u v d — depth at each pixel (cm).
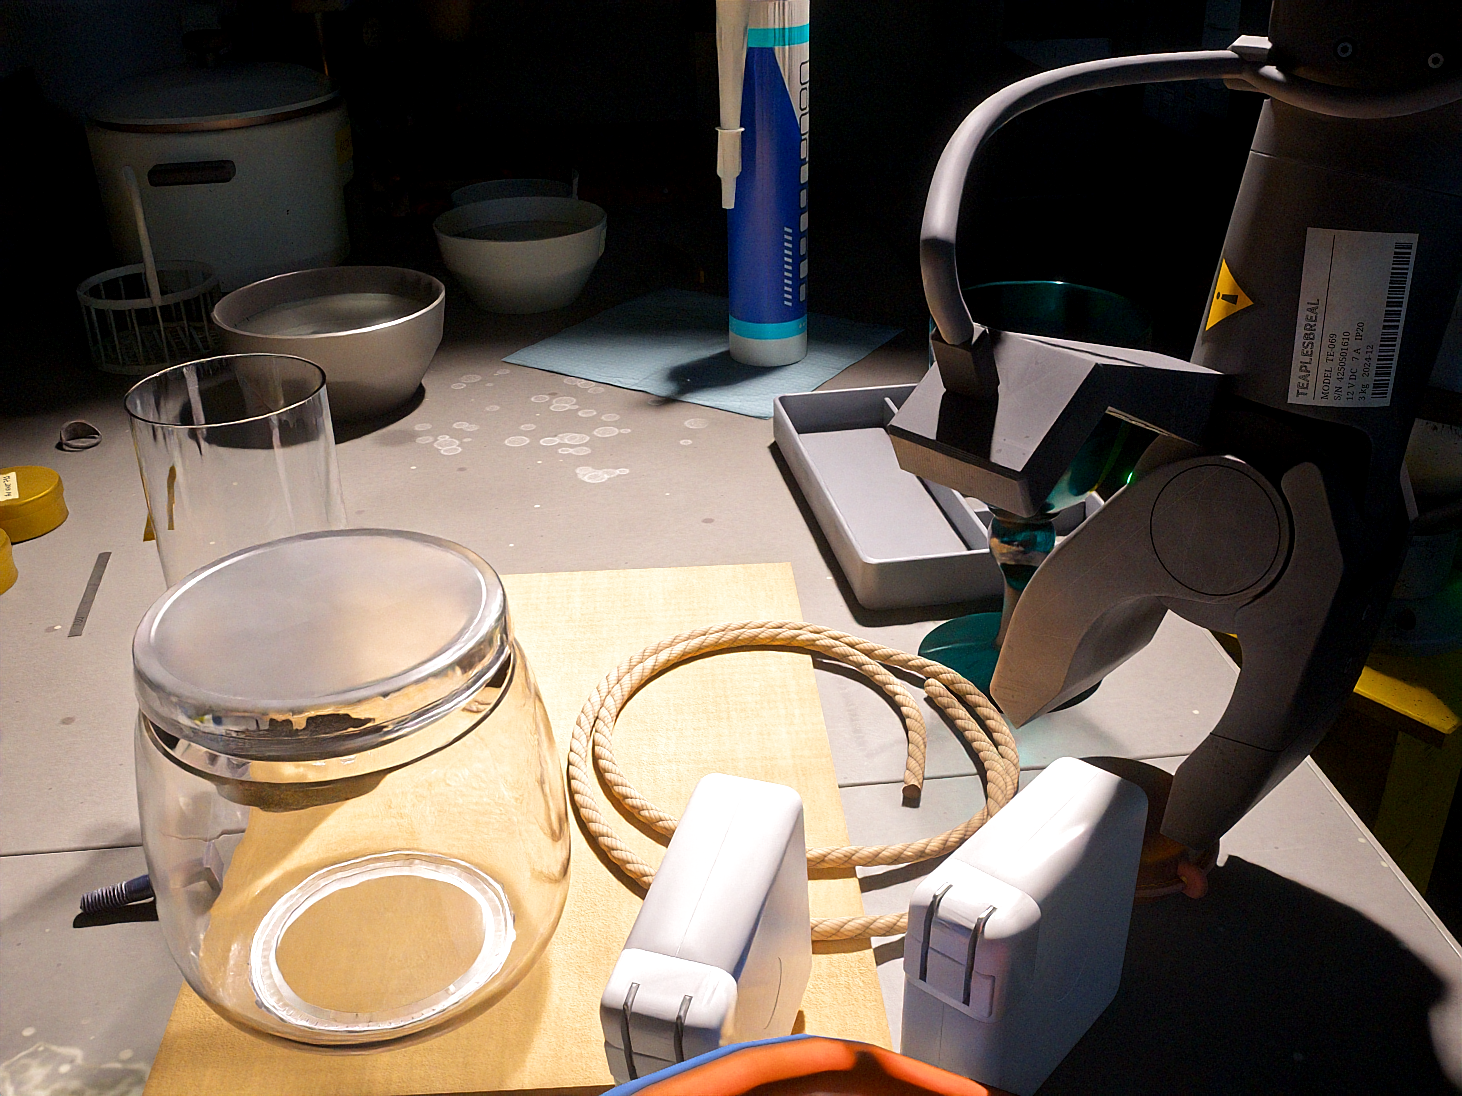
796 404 78.2
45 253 116.0
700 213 123.0
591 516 70.9
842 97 249.7
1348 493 38.5
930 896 34.4
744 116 81.9
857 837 48.6
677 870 34.5
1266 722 39.2
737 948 32.7
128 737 54.6
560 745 52.9
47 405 86.1
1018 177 512.6
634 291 103.6
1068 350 32.9
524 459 77.3
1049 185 501.3
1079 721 54.4
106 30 137.8
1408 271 36.5
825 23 243.5
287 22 184.7
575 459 77.1
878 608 61.8
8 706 56.6
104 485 75.4
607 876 46.3
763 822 35.5
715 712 54.6
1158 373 34.9
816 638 58.1
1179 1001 41.5
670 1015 31.3
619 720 54.3
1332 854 47.1
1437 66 34.1
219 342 95.0
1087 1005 39.3
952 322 29.2
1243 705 39.5
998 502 31.0
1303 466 37.3
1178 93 547.9
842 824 48.5
